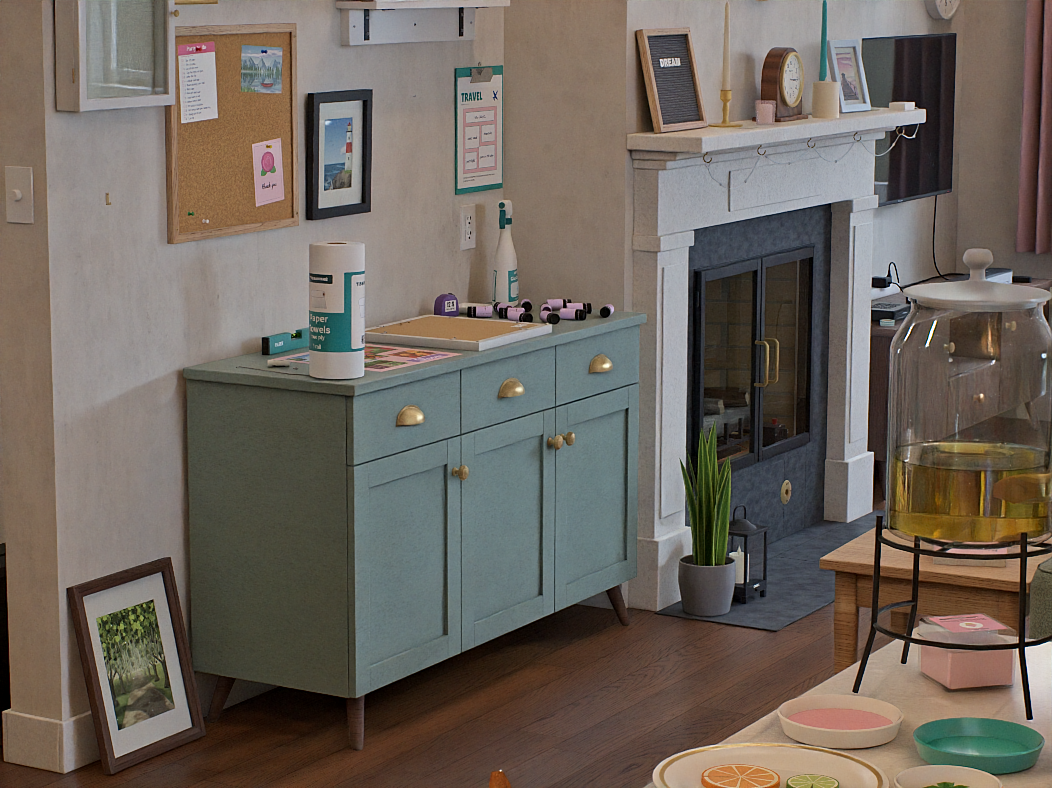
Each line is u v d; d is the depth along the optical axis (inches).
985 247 371.68
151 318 212.86
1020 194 361.28
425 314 249.75
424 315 242.68
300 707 226.25
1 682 220.05
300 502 212.14
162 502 216.31
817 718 98.78
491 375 226.68
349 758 211.73
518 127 258.59
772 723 99.51
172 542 217.99
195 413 216.48
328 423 209.50
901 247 355.41
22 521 206.50
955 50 350.83
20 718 208.99
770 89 272.11
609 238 255.06
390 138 241.67
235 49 218.74
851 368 299.66
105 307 207.58
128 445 211.69
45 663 207.44
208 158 216.81
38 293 202.14
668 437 259.61
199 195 216.18
